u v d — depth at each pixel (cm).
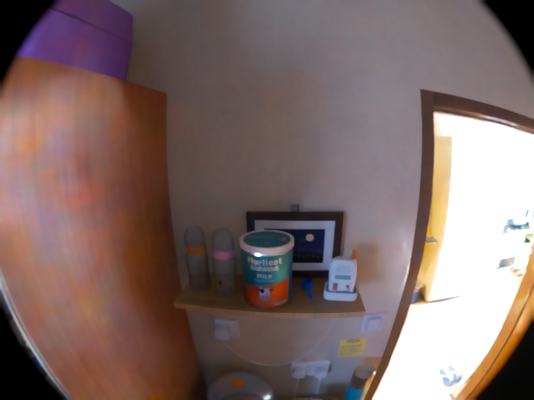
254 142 69.6
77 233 35.9
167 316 67.7
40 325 23.0
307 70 64.3
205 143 70.9
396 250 71.7
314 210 71.7
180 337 74.5
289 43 63.1
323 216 69.3
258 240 61.4
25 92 21.4
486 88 57.6
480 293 252.2
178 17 63.6
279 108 67.2
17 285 20.5
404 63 60.5
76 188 35.9
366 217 70.7
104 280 42.2
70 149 33.8
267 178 71.2
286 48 63.5
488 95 58.0
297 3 59.9
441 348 181.3
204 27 63.9
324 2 59.0
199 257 78.2
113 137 46.1
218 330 79.0
